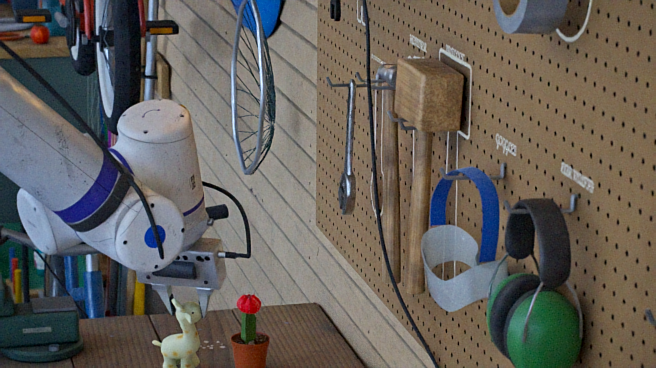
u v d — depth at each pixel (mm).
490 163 2115
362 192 2709
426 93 2166
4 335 2840
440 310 2345
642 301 1699
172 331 2993
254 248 3718
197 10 4245
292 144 3324
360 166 2713
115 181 2122
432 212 2138
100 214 2115
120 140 2318
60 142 2067
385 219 2403
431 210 2137
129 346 2918
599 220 1793
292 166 3311
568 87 1857
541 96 1936
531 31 1815
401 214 2504
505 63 2044
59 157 2066
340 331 3014
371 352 2834
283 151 3387
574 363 1882
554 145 1905
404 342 2649
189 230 2384
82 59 4151
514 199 2039
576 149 1844
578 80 1828
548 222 1809
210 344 2933
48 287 4681
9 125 2022
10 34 5962
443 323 2335
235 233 3947
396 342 2686
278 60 3405
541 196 1952
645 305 1693
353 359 2870
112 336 2964
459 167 2233
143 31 3647
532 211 1819
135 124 2306
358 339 2908
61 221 2245
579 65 1823
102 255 5907
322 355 2886
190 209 2365
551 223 1809
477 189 2168
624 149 1722
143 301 4910
